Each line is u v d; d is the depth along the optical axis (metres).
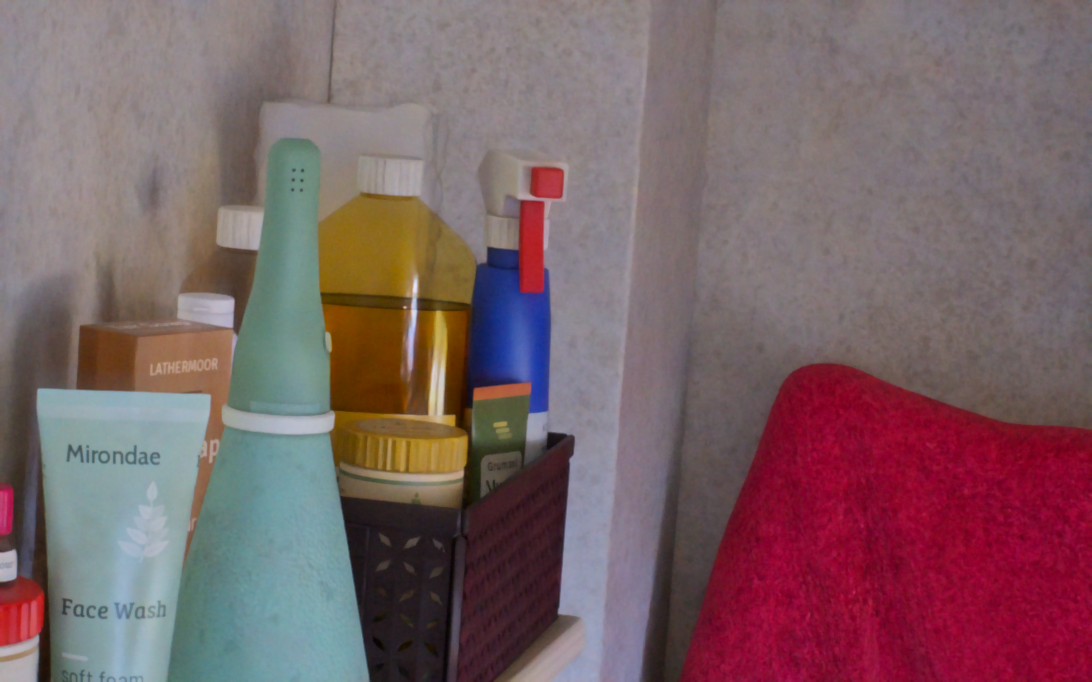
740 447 2.073
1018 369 2.030
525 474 1.582
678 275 2.000
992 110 2.017
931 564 1.937
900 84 2.027
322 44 1.848
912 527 1.940
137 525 1.268
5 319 1.409
